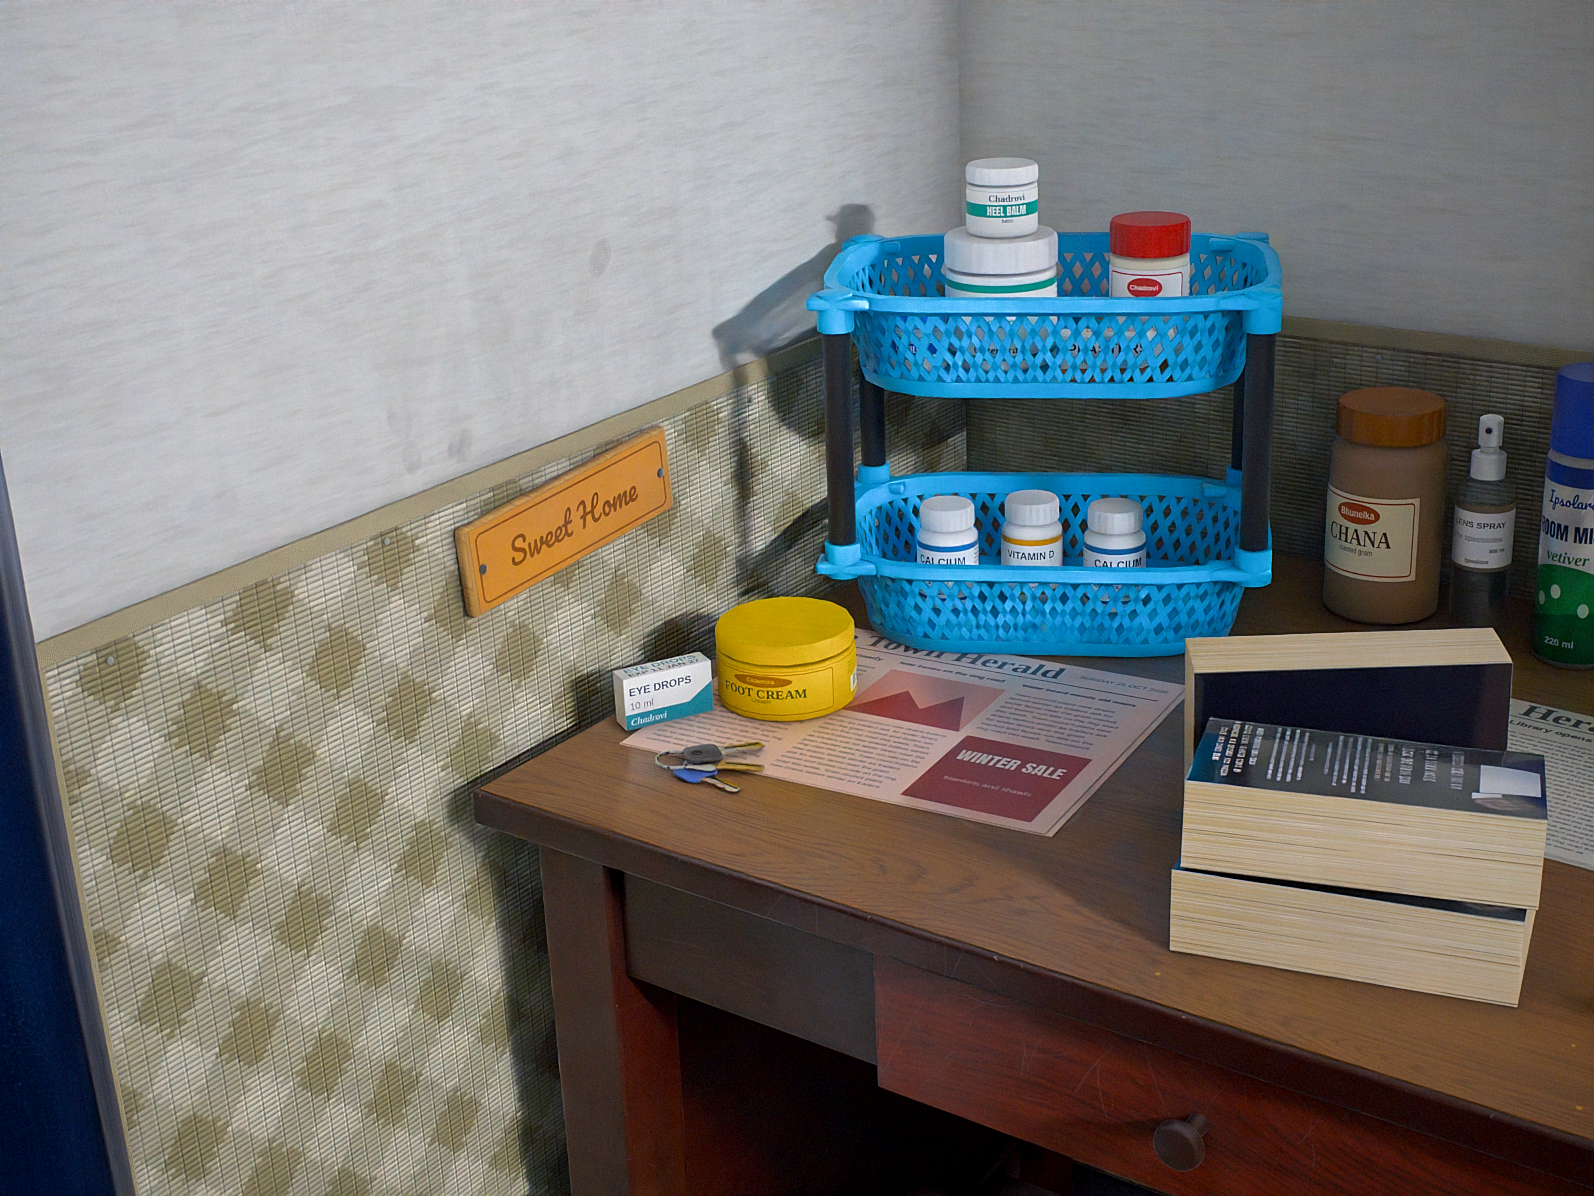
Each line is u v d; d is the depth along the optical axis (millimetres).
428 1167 1422
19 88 1044
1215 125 1605
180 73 1118
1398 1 1497
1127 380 1443
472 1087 1444
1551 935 1123
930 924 1161
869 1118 1715
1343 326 1587
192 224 1141
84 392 1105
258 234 1178
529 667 1415
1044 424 1768
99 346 1107
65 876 984
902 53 1650
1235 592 1481
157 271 1128
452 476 1334
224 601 1196
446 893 1388
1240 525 1428
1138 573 1434
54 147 1065
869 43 1612
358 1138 1362
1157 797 1289
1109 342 1397
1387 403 1493
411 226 1268
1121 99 1643
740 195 1518
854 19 1591
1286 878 1082
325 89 1198
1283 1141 1079
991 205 1452
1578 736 1335
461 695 1366
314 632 1254
